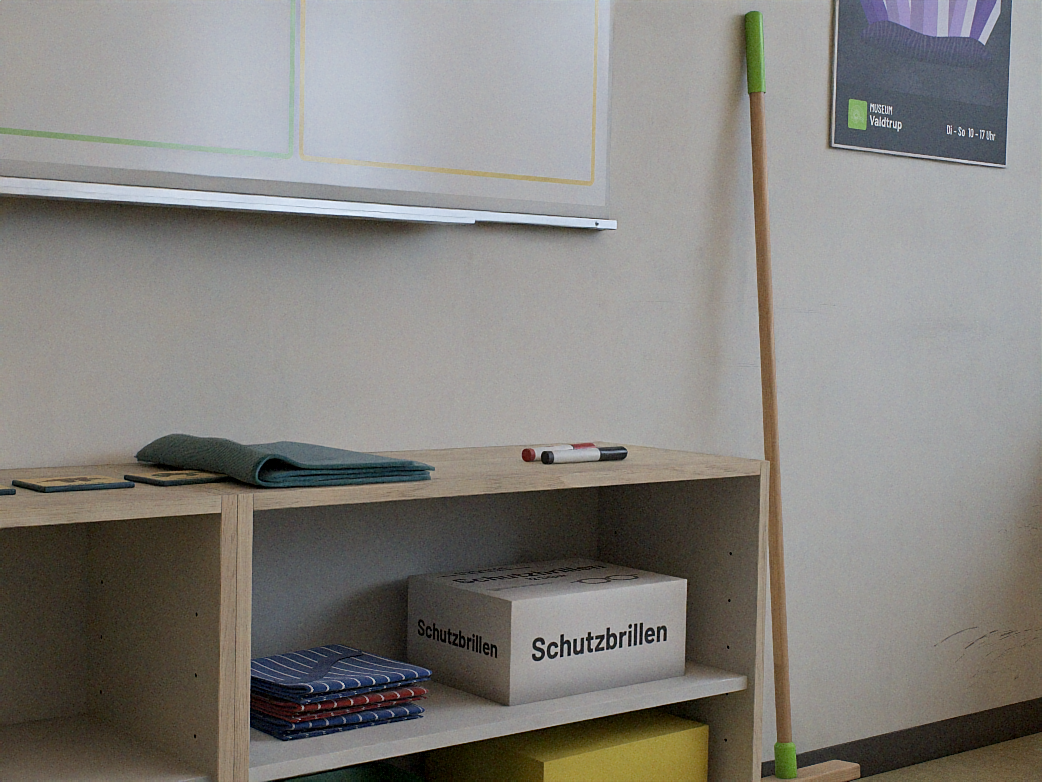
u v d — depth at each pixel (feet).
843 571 9.093
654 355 8.073
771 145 8.535
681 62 8.086
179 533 5.545
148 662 5.746
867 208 9.061
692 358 8.244
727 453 8.444
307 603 6.775
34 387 6.046
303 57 6.622
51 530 6.046
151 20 6.190
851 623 9.161
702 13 8.161
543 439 7.640
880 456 9.249
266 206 6.352
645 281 8.007
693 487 7.280
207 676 5.399
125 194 5.978
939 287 9.516
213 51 6.362
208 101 6.360
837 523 9.038
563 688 6.565
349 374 6.930
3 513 4.844
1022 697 10.277
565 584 6.790
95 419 6.206
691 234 8.193
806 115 8.697
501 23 7.261
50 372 6.083
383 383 7.044
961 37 9.477
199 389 6.480
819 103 8.759
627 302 7.938
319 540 6.796
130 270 6.266
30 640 6.017
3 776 5.322
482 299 7.366
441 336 7.229
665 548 7.428
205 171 6.367
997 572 10.036
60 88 5.975
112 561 5.971
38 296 6.038
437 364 7.223
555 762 6.495
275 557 6.665
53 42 5.949
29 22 5.889
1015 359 10.040
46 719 6.054
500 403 7.464
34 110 5.917
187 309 6.428
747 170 8.429
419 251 7.129
